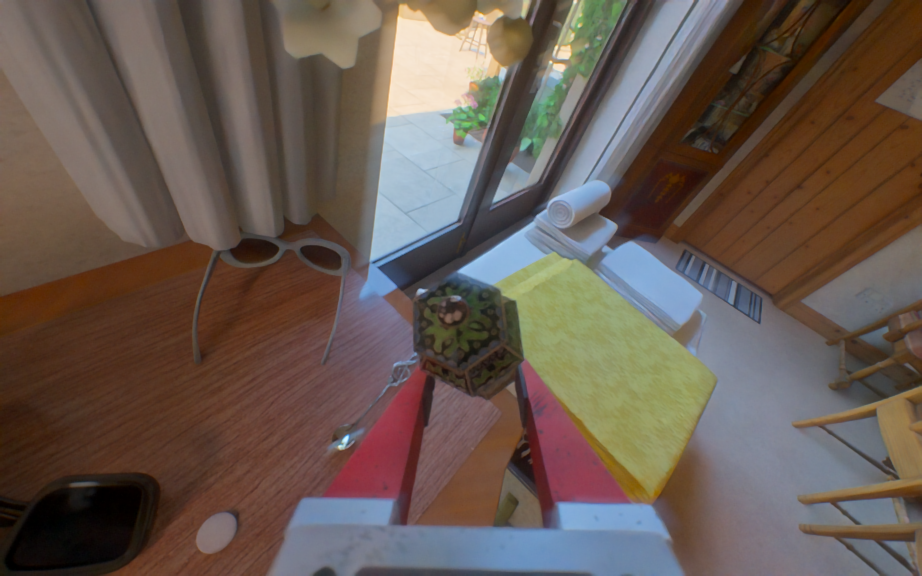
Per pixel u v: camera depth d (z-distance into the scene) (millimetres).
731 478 1387
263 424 312
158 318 350
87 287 352
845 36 1787
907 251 1969
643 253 1257
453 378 148
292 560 74
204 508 262
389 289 464
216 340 351
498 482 336
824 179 2132
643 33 1612
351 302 431
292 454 302
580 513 97
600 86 1758
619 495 105
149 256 396
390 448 124
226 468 283
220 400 315
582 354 845
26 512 212
